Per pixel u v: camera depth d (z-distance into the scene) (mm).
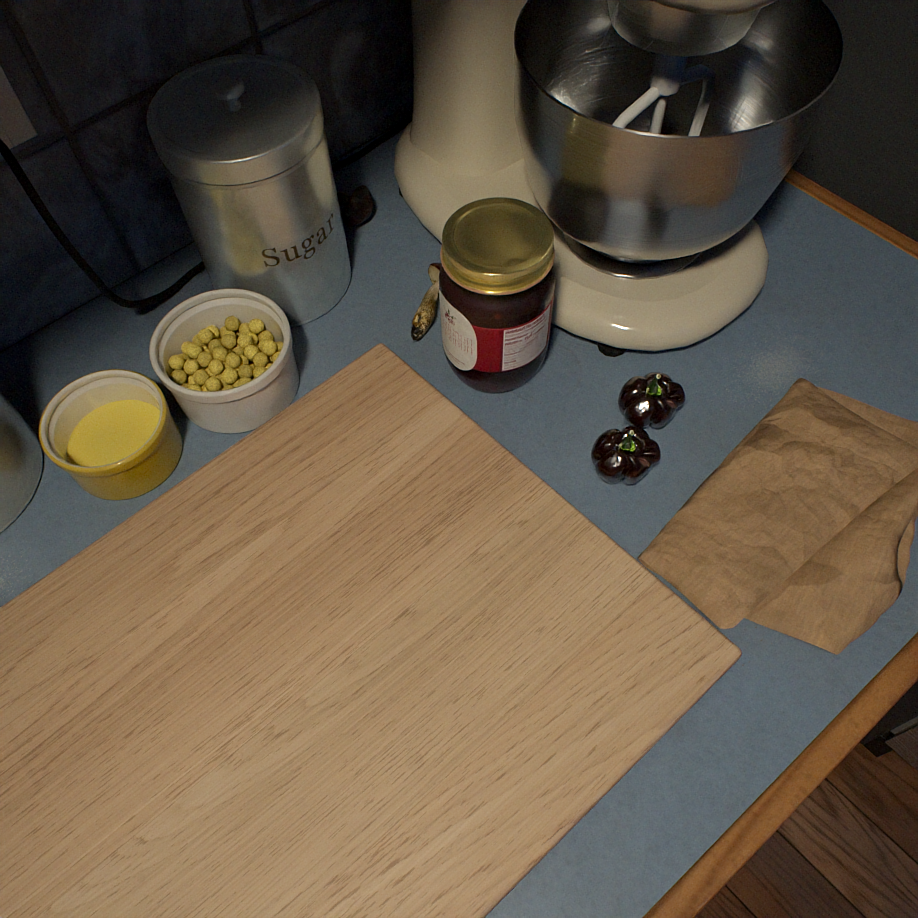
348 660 498
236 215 552
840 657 504
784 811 462
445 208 664
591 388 613
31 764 476
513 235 515
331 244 616
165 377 568
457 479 557
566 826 447
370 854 444
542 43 569
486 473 559
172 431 580
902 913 1239
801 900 1254
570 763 462
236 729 481
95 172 604
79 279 657
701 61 602
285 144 520
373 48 693
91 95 565
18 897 442
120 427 594
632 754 463
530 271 503
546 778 459
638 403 566
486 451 567
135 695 494
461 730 474
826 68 512
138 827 457
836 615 496
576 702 479
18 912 438
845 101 698
